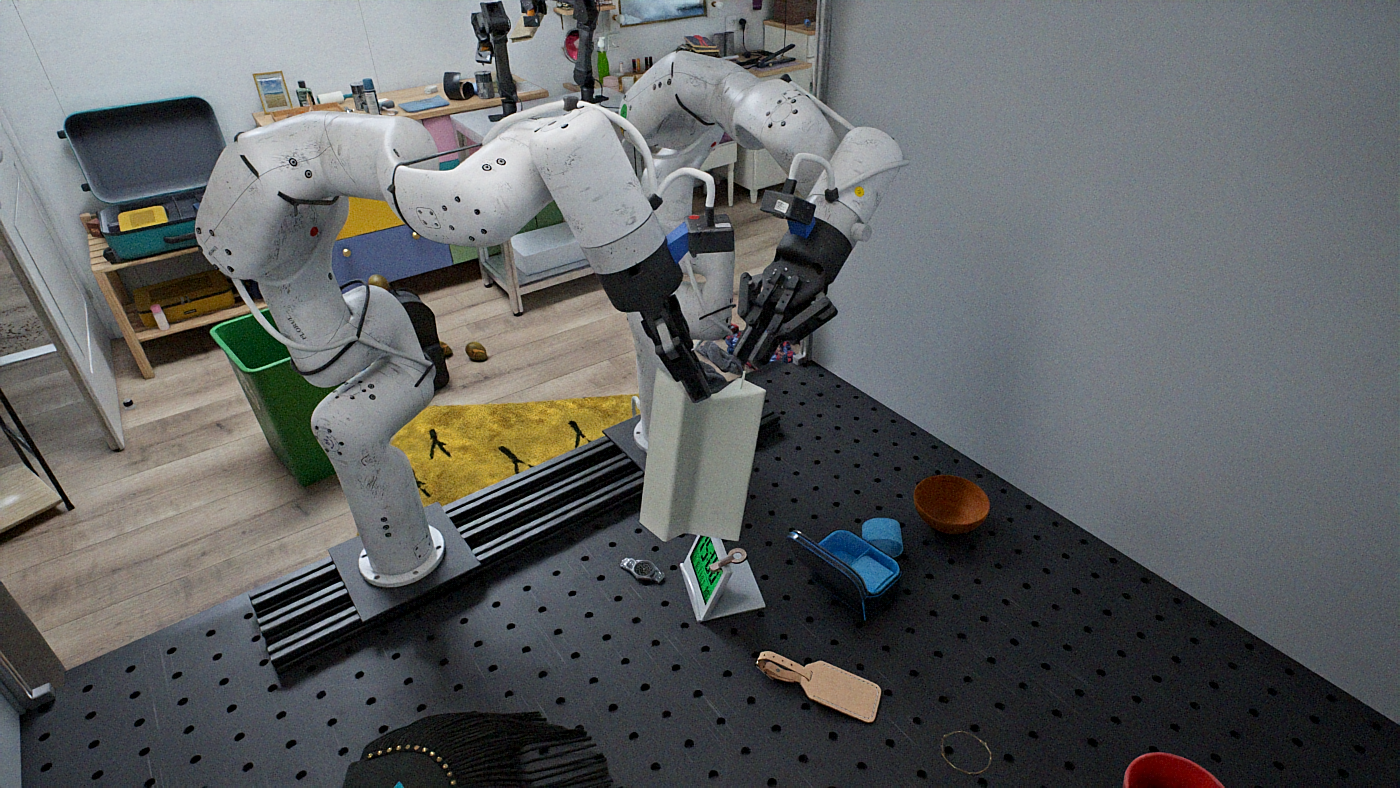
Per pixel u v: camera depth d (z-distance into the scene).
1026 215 1.209
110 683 1.107
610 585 1.240
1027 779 0.976
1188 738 1.016
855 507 1.376
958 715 1.048
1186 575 1.200
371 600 1.176
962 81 1.218
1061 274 1.195
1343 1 0.825
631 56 4.455
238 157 0.766
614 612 1.196
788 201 0.834
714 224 0.749
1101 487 1.268
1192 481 1.140
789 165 0.951
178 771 1.000
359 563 1.223
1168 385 1.120
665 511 0.895
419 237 3.714
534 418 3.051
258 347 2.805
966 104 1.226
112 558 2.498
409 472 1.156
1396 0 0.792
